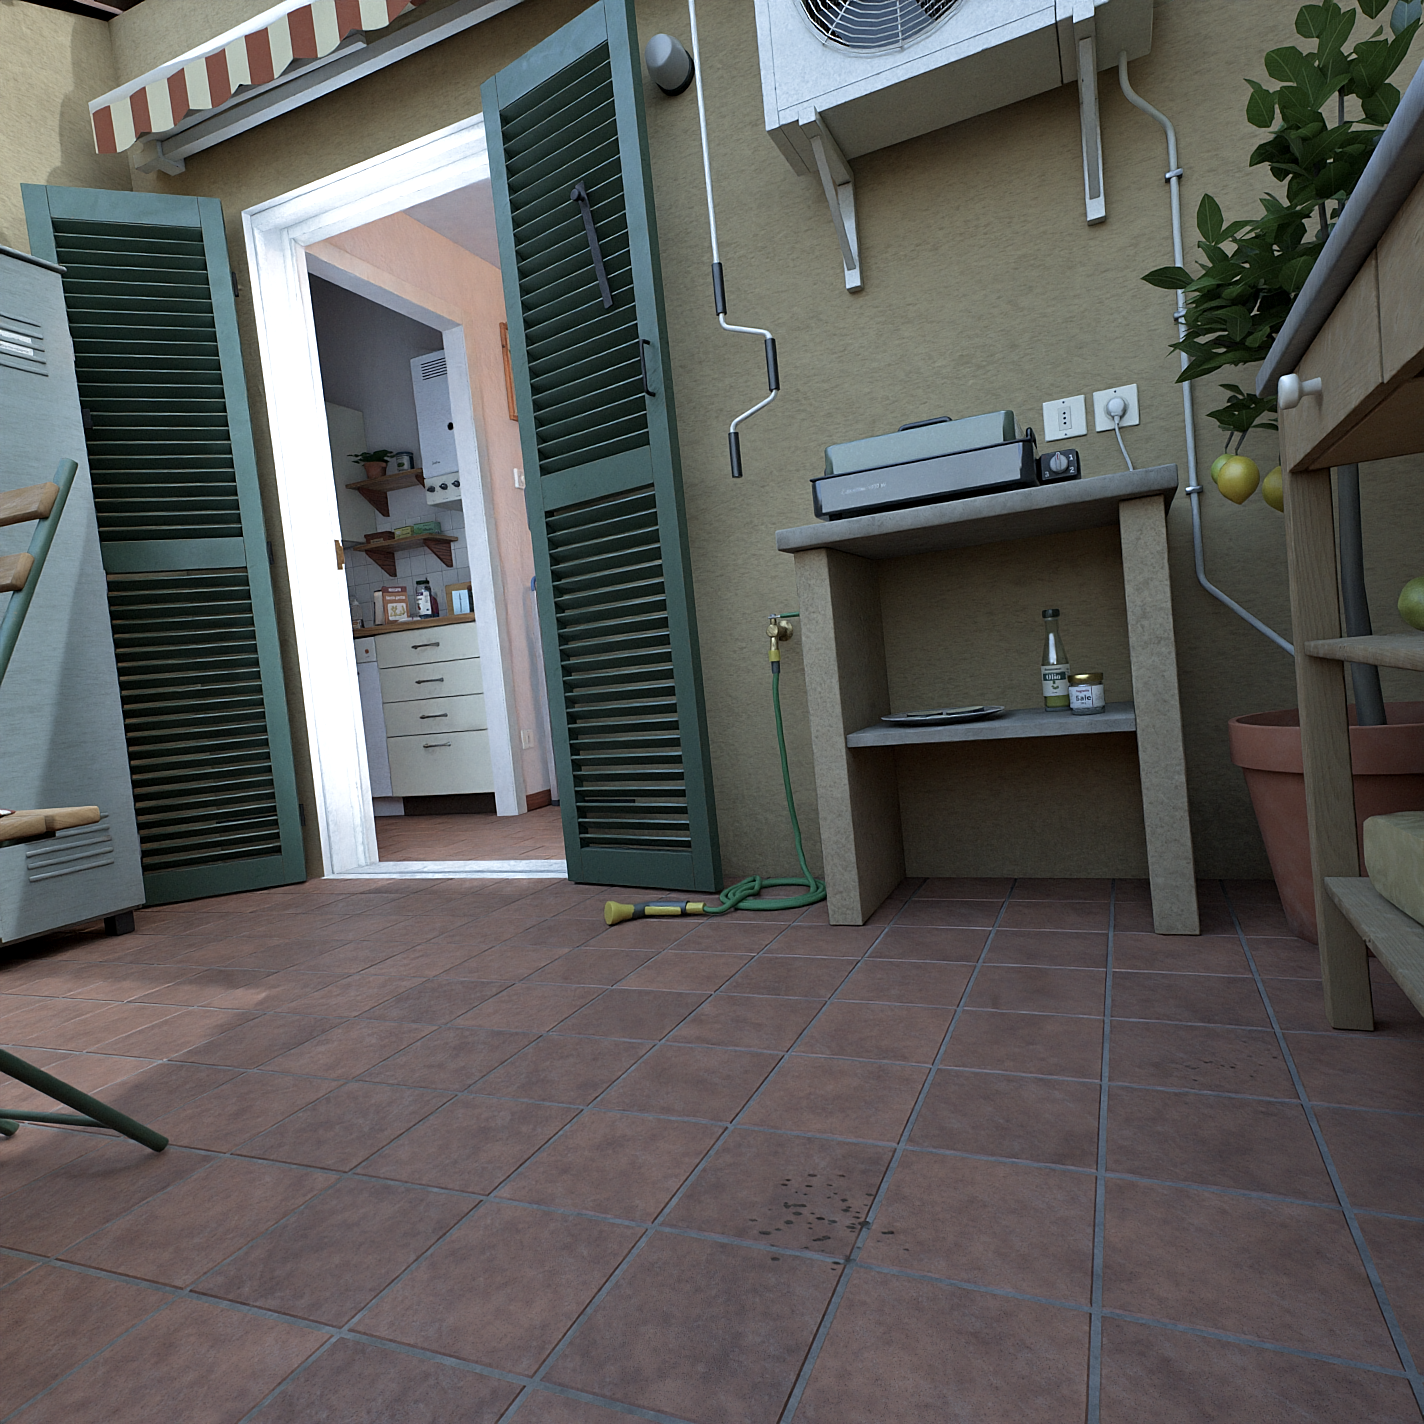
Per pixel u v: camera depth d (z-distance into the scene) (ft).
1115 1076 3.684
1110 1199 2.904
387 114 8.697
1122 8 5.540
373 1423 2.320
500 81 7.777
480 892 8.232
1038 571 6.670
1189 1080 3.602
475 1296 2.744
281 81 8.693
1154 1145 3.178
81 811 3.511
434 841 11.522
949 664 6.975
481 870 9.173
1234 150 6.017
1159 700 5.206
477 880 8.777
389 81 8.658
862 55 6.053
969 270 6.711
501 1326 2.606
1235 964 4.755
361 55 8.465
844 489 5.893
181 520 9.225
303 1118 4.051
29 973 7.099
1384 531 5.842
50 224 8.845
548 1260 2.873
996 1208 2.907
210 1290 2.923
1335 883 3.787
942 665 6.997
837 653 5.965
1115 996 4.480
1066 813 6.718
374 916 7.736
